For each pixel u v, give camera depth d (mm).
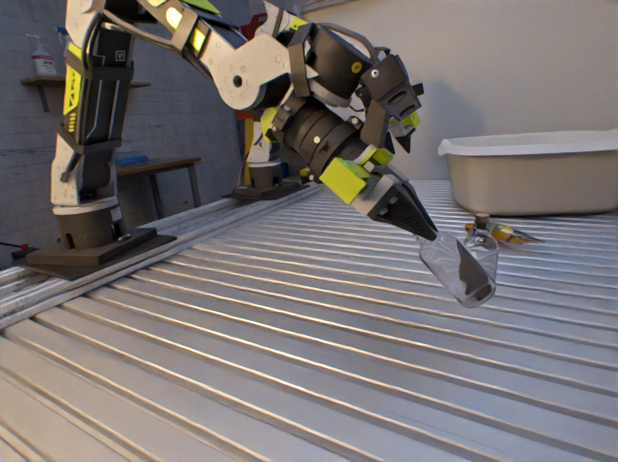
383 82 280
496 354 327
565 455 229
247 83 353
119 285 544
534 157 653
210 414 285
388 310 415
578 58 918
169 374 340
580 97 939
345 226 750
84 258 535
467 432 251
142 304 477
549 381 300
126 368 349
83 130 482
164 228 793
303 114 347
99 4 400
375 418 273
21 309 461
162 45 380
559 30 921
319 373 321
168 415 293
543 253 538
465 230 621
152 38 378
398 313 407
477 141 917
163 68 2369
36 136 1745
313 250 635
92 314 462
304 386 307
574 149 620
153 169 1840
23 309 463
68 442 269
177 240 666
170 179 2480
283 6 2966
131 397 318
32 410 304
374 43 1153
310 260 582
